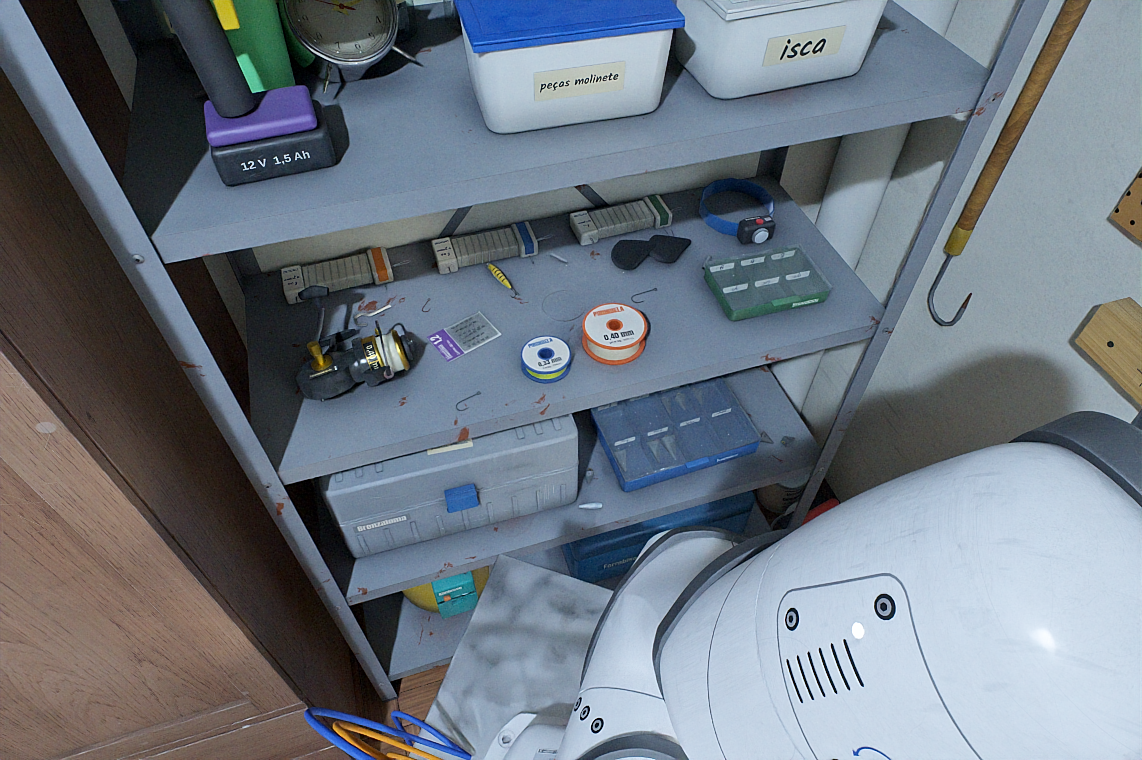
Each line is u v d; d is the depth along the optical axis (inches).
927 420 55.68
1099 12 36.14
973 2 43.02
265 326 42.95
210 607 32.32
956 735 7.65
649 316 43.46
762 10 28.16
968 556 7.53
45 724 36.01
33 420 22.01
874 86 32.01
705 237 48.13
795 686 9.26
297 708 42.90
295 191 27.15
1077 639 6.87
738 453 53.83
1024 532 7.38
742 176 52.51
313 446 37.49
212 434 37.44
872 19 30.37
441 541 50.12
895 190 53.16
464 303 44.18
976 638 7.30
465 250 45.85
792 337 42.37
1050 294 42.62
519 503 49.88
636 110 30.09
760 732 10.04
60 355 23.24
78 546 27.22
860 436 64.85
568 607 32.30
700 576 13.43
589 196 49.52
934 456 55.87
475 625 31.78
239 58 29.05
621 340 40.37
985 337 48.17
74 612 30.10
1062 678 6.88
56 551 27.05
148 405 29.67
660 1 28.20
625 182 49.73
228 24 24.23
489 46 26.27
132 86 36.21
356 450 37.33
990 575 7.33
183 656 35.29
